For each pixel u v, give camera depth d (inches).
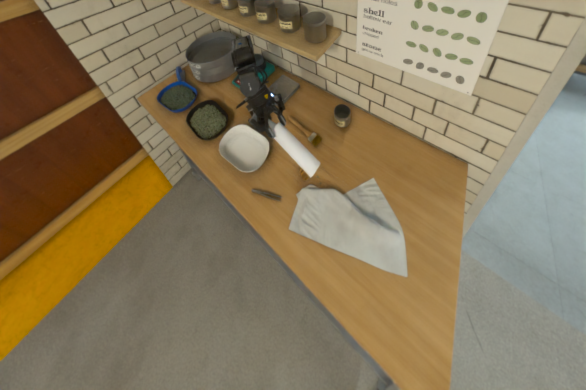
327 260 27.20
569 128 71.51
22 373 40.91
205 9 47.53
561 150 66.28
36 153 51.64
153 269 51.02
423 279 25.45
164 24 52.97
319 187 33.64
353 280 25.73
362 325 23.13
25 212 52.32
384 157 36.58
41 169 52.94
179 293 47.75
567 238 50.89
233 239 54.43
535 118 26.68
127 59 48.30
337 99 46.64
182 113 46.22
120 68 47.61
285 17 36.70
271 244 28.73
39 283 50.33
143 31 49.64
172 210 60.13
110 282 49.75
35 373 40.83
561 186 59.02
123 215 59.90
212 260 51.63
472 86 29.13
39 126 50.35
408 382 20.40
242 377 39.18
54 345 43.24
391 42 33.38
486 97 28.99
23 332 44.78
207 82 53.04
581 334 40.56
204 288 48.12
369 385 37.82
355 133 40.28
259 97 29.27
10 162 48.61
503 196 58.04
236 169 36.51
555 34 22.23
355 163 36.11
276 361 40.27
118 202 62.48
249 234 55.02
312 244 28.47
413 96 35.76
